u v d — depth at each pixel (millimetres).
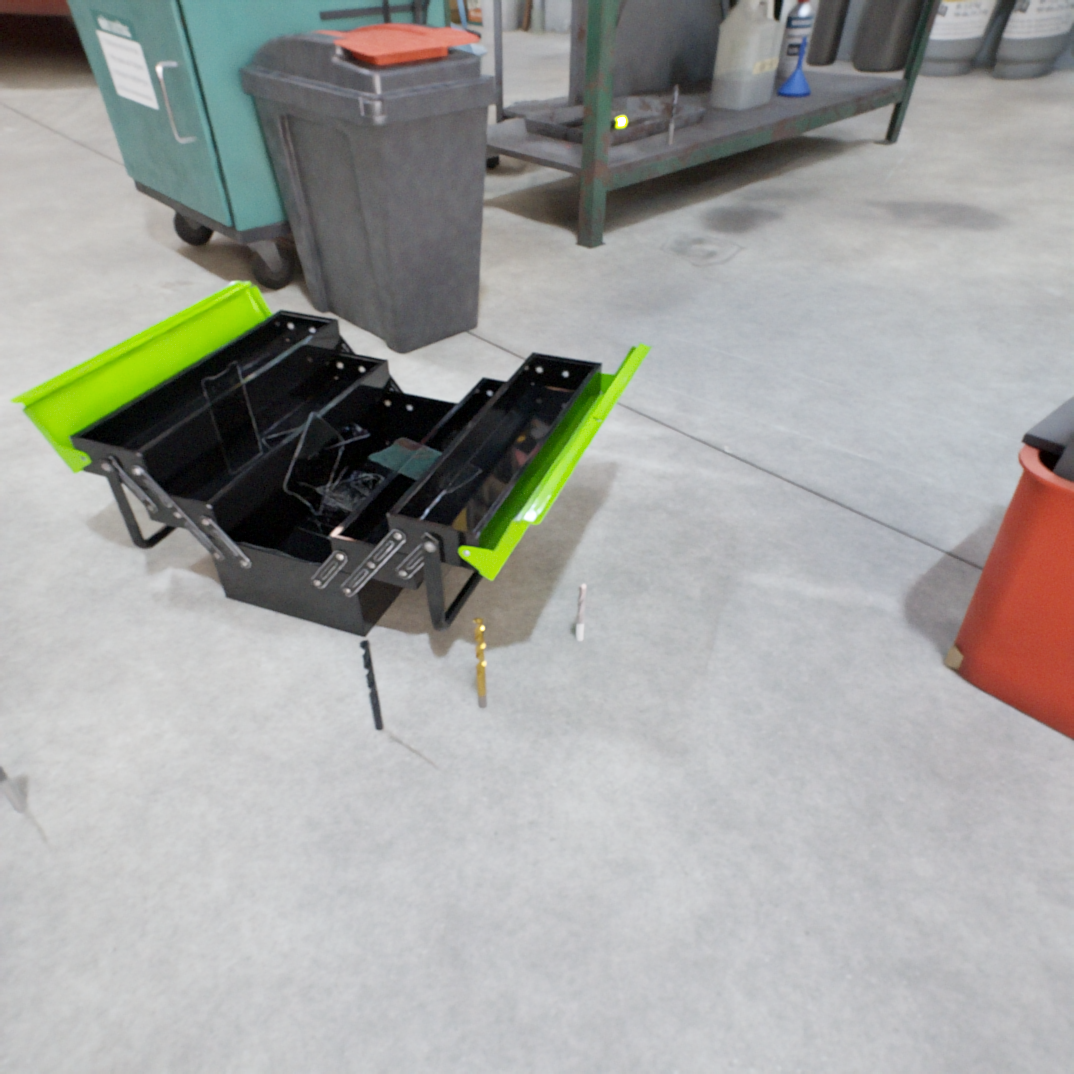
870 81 2665
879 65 3740
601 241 2026
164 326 1079
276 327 1215
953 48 3515
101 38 1696
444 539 786
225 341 1167
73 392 972
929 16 2527
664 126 2186
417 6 1673
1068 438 735
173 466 942
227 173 1579
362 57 1294
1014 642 809
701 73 2933
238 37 1487
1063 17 3282
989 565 806
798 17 2675
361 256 1513
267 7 1497
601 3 1703
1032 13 3304
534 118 2249
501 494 819
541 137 2189
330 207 1511
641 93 2642
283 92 1387
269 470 985
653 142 2117
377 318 1581
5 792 751
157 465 919
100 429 960
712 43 2901
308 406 1182
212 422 986
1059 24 3294
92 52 1765
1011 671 827
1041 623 778
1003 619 805
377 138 1285
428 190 1395
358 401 1140
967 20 3457
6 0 3531
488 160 2600
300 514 1109
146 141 1763
